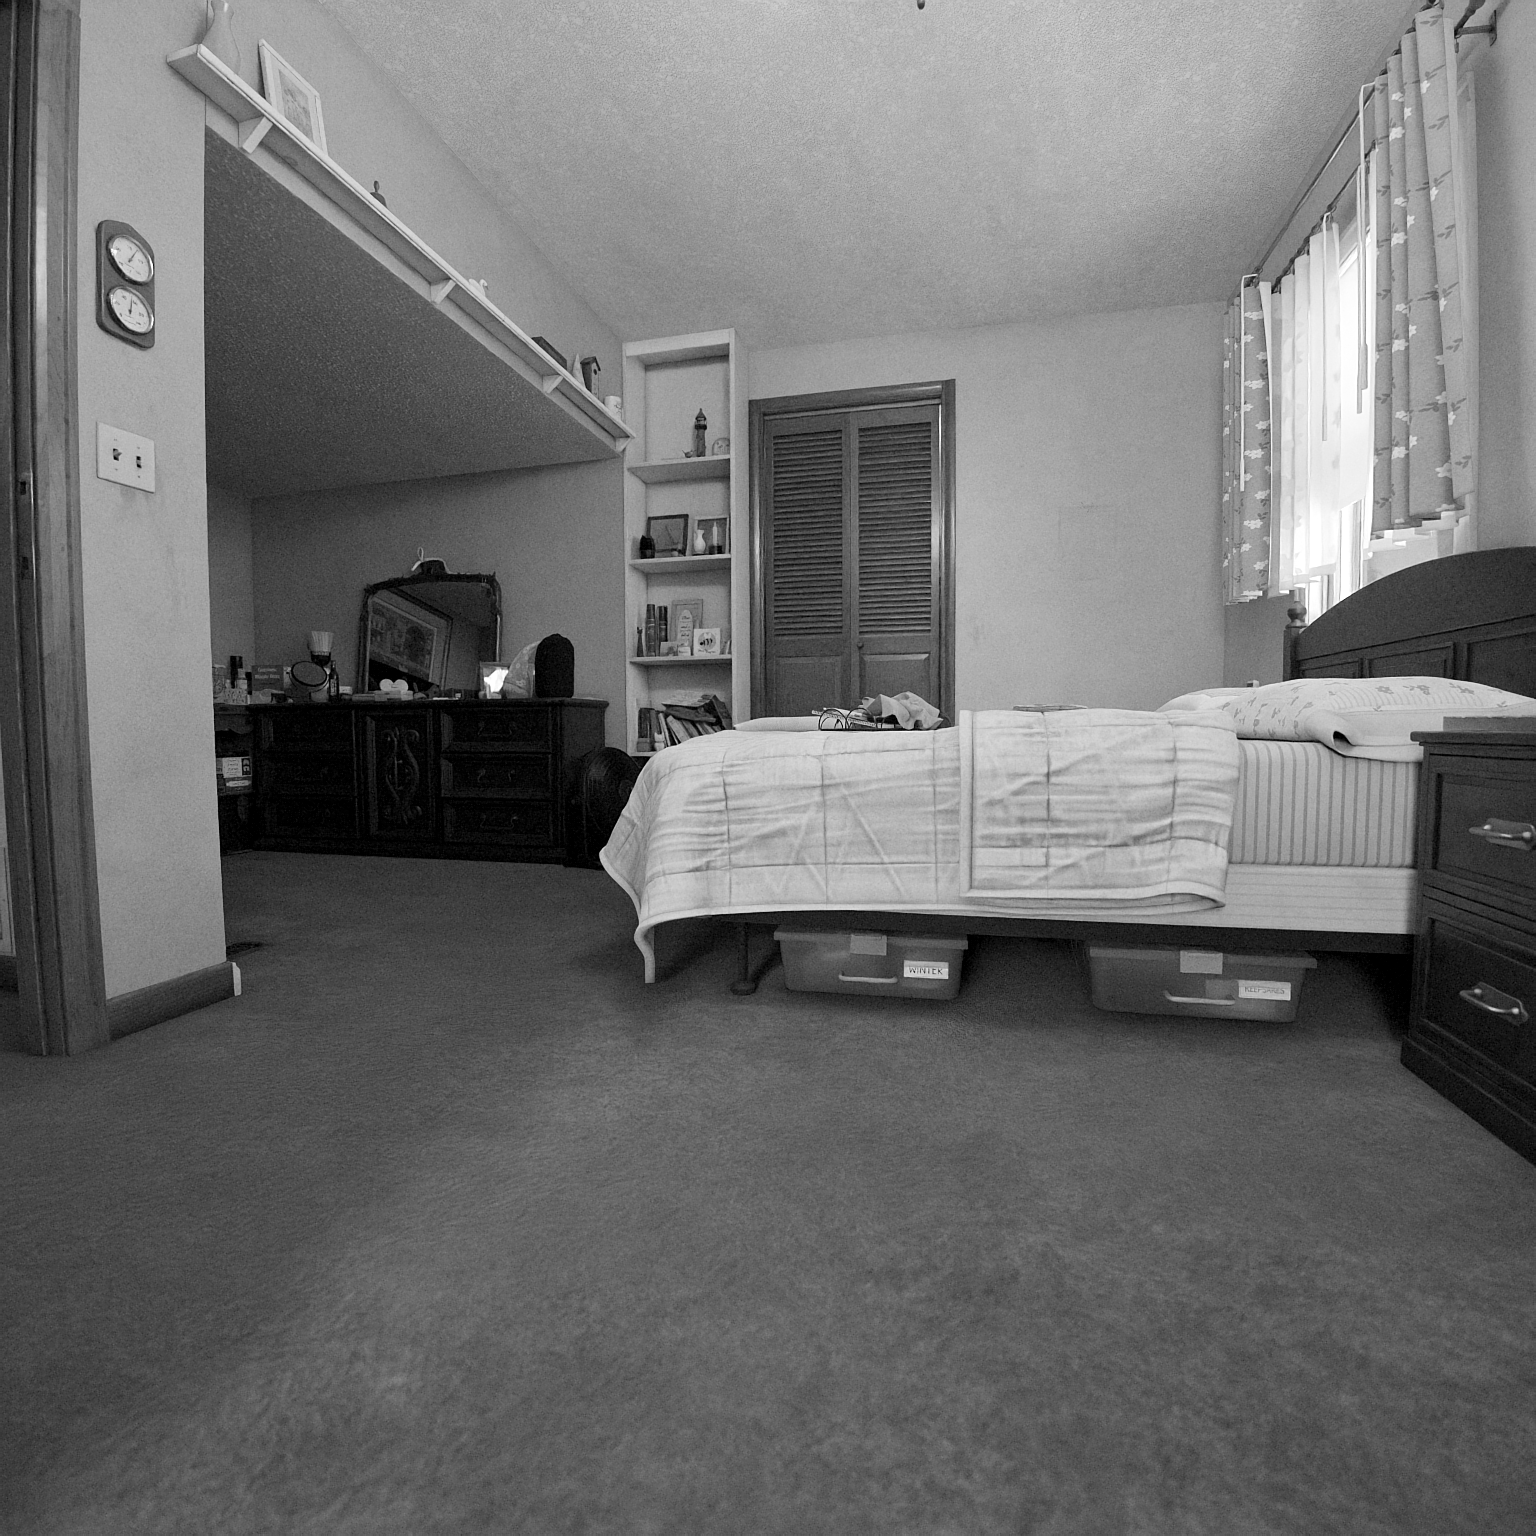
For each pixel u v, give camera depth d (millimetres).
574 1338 749
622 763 3575
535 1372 706
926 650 3800
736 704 3738
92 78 1385
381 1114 1197
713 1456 621
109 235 1424
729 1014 1634
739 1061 1400
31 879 1369
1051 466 3591
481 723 3565
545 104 2281
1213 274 3172
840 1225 928
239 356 2688
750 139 2441
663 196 2713
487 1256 870
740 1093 1276
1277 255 2815
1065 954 2048
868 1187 1007
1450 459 1618
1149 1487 586
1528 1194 945
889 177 2621
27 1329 733
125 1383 676
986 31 2034
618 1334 755
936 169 2580
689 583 4029
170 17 1525
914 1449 626
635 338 3736
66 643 1381
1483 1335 721
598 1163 1065
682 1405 672
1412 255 1631
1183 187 2645
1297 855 1426
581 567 3891
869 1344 742
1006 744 1487
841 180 2636
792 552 3944
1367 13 1930
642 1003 1701
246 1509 564
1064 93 2244
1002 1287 818
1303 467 2464
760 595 3940
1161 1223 920
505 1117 1193
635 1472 606
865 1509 575
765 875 1651
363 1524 557
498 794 3533
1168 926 1485
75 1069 1334
